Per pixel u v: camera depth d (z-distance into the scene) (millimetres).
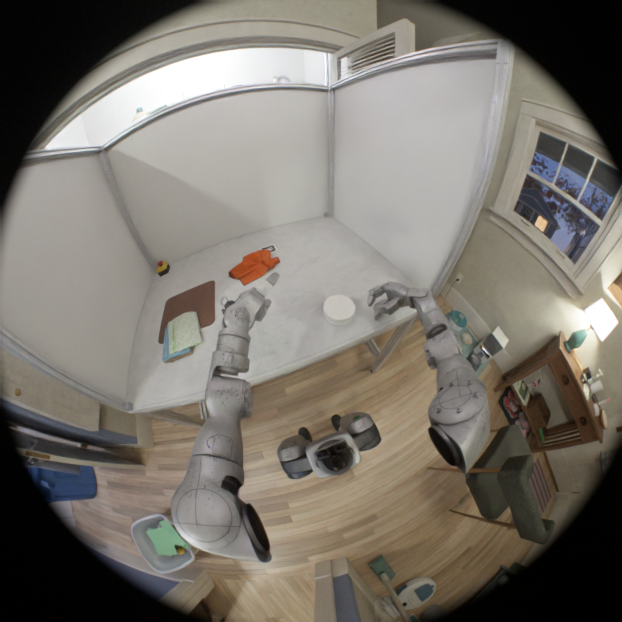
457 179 302
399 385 1153
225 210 813
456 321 1379
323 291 646
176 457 736
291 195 912
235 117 435
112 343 365
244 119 463
